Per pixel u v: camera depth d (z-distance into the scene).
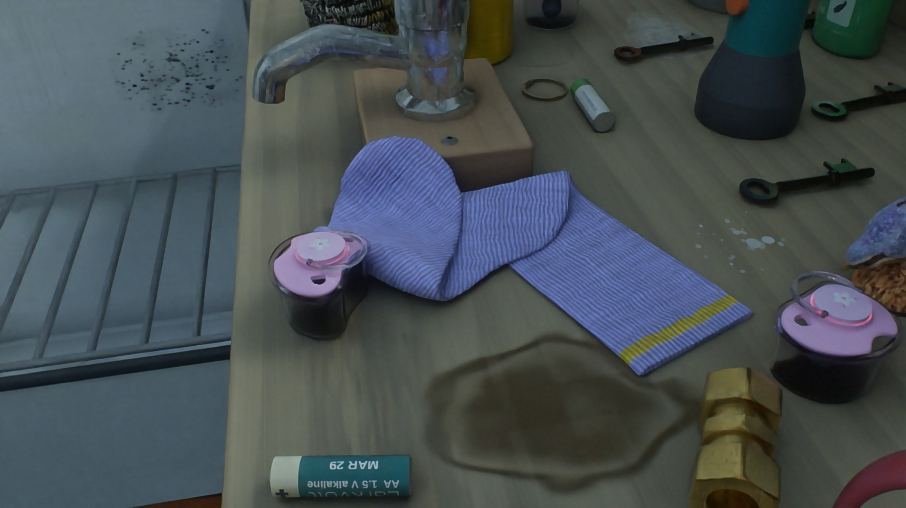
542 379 0.329
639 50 0.582
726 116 0.482
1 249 0.972
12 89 0.870
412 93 0.453
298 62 0.429
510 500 0.284
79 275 1.010
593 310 0.357
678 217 0.421
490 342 0.349
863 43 0.564
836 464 0.292
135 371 0.704
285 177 0.463
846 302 0.306
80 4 0.830
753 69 0.465
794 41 0.460
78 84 0.880
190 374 0.723
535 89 0.547
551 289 0.371
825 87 0.538
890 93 0.511
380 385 0.330
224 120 0.937
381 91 0.483
